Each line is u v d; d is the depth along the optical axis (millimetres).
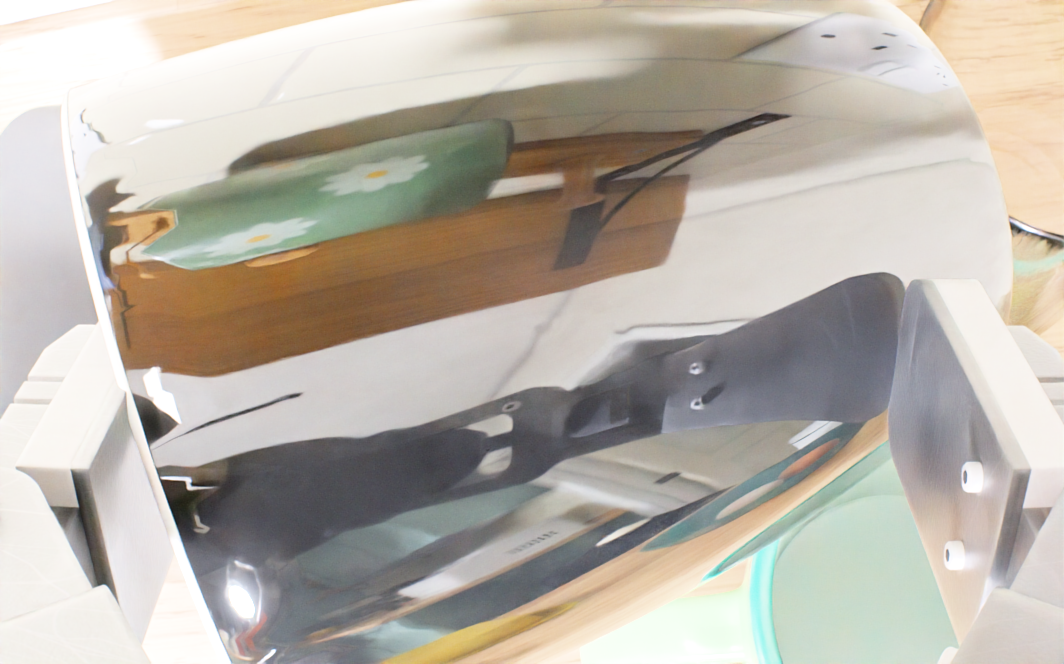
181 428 114
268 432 116
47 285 280
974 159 145
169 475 114
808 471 142
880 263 137
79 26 351
